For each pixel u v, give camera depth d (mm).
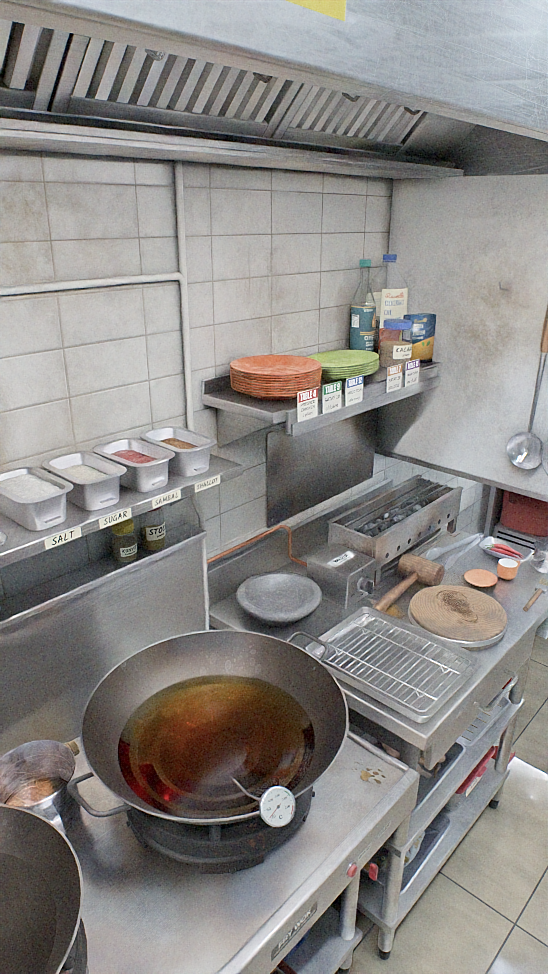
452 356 1910
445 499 2031
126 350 1361
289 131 1325
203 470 1369
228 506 1733
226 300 1531
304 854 1163
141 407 1430
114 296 1304
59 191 1160
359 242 1847
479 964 1675
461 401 1932
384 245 1940
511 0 686
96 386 1330
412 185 1839
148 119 1092
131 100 1052
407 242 1902
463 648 1530
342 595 1737
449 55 629
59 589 1334
